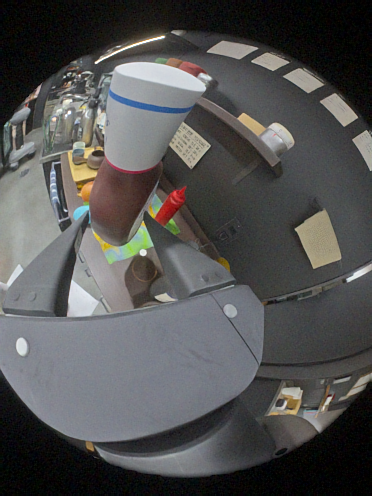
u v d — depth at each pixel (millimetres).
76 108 453
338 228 219
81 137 356
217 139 361
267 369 741
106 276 339
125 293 353
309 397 358
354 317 385
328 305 759
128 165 61
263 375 707
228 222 484
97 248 350
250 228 440
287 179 285
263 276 473
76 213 300
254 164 327
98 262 339
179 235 555
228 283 72
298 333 821
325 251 240
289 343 804
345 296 622
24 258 585
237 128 171
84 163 397
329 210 226
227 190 436
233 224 472
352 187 136
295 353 662
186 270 69
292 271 381
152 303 339
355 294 509
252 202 396
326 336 538
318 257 262
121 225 105
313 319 803
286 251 376
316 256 266
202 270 72
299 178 258
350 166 110
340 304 626
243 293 57
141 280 396
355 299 479
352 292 559
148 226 117
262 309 52
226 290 55
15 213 544
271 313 1369
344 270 229
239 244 496
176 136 439
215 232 542
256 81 133
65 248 55
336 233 229
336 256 214
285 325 1036
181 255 79
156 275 431
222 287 71
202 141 389
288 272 394
